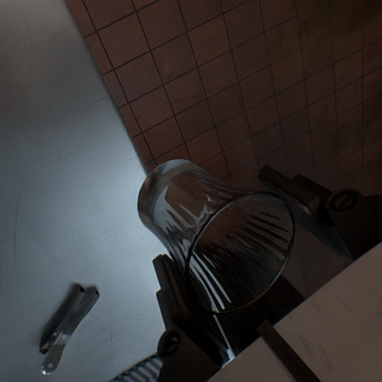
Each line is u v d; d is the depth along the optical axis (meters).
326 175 1.855
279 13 1.322
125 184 0.316
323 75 1.528
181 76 1.323
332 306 0.086
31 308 0.354
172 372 0.113
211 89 1.390
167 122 1.401
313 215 0.126
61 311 0.369
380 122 1.785
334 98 1.612
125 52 1.214
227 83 1.399
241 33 1.314
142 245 0.359
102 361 0.434
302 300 1.417
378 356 0.071
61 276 0.346
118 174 0.308
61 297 0.360
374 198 0.116
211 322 0.143
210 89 1.389
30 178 0.284
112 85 1.257
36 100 0.255
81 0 1.094
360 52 1.529
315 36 1.419
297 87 1.516
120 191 0.318
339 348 0.077
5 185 0.280
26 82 0.247
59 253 0.331
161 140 1.433
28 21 0.229
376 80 1.638
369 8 1.434
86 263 0.348
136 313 0.409
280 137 1.625
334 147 1.770
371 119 1.754
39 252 0.323
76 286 0.359
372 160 1.912
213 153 1.549
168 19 1.205
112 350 0.430
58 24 0.236
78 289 0.357
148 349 0.452
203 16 1.238
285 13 1.329
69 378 0.430
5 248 0.309
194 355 0.112
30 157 0.275
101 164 0.298
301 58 1.450
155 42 1.230
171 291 0.139
